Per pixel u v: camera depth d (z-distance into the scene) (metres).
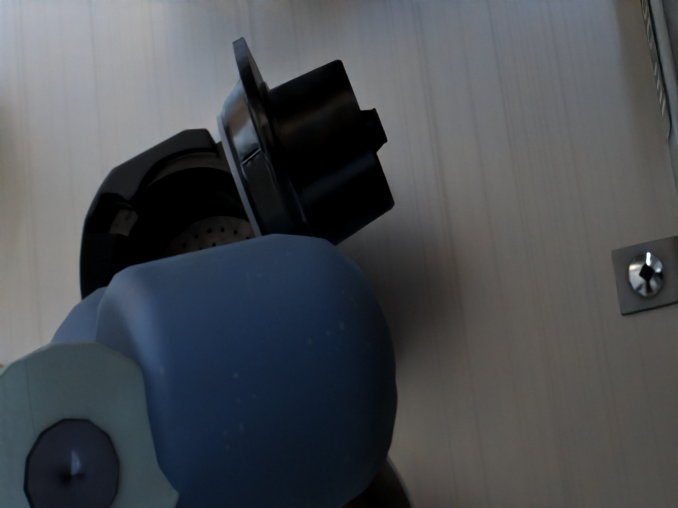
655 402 0.424
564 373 0.426
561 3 0.458
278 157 0.350
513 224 0.439
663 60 0.429
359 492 0.109
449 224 0.439
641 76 0.451
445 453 0.420
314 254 0.108
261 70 0.452
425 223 0.439
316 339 0.103
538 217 0.439
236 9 0.458
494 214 0.439
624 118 0.447
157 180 0.408
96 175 0.444
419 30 0.456
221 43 0.455
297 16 0.457
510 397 0.425
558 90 0.450
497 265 0.435
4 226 0.440
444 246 0.437
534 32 0.455
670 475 0.418
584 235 0.437
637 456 0.420
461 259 0.436
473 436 0.422
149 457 0.098
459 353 0.428
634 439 0.421
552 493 0.417
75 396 0.096
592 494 0.417
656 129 0.446
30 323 0.432
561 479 0.418
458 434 0.422
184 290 0.102
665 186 0.441
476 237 0.438
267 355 0.101
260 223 0.360
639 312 0.431
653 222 0.438
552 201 0.440
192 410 0.098
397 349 0.429
